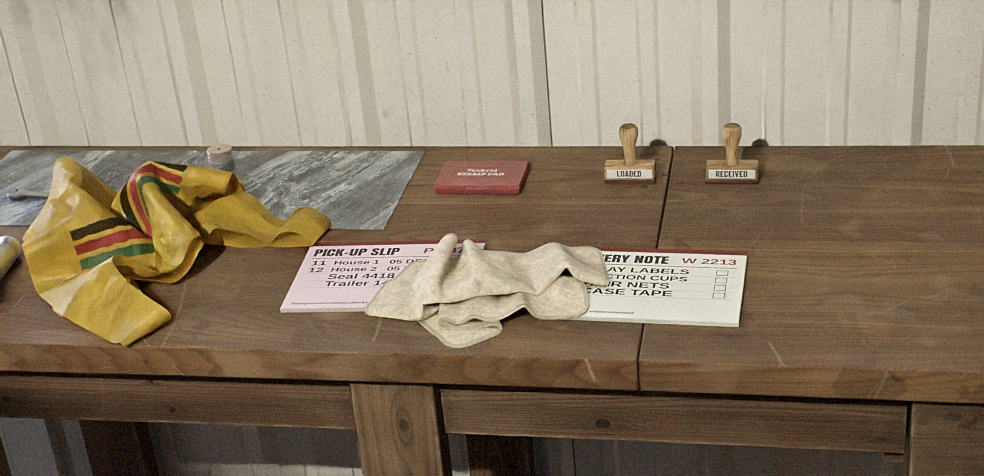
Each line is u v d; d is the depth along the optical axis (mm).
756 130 1761
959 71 1681
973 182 1606
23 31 1873
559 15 1738
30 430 2178
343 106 1844
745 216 1578
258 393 1487
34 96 1909
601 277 1450
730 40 1714
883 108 1717
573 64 1765
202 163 1831
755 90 1737
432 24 1774
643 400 1403
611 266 1490
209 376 1437
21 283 1578
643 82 1755
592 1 1721
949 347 1312
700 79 1725
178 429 2157
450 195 1689
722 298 1412
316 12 1796
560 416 1431
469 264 1454
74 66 1892
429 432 1446
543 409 1430
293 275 1542
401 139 1858
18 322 1499
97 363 1454
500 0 1743
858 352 1316
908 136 1710
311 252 1575
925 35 1665
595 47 1748
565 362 1350
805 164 1685
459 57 1786
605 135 1802
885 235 1512
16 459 2211
